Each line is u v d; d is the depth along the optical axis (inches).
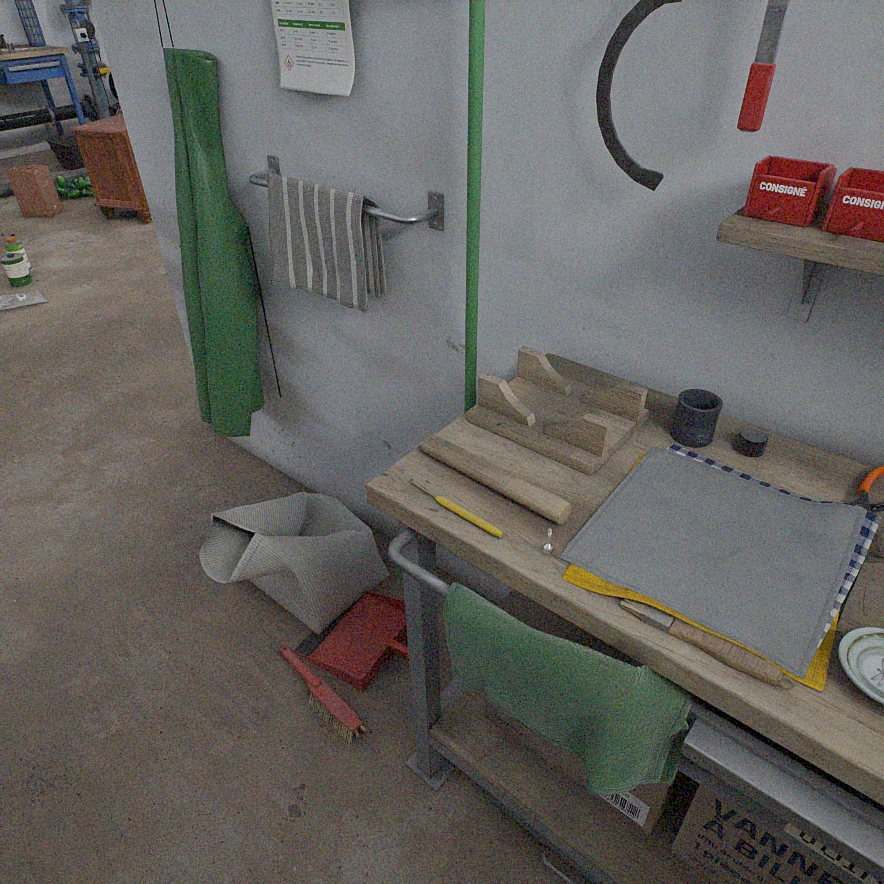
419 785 54.44
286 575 66.32
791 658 26.93
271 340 73.66
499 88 41.58
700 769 30.21
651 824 42.67
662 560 31.33
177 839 51.51
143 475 87.71
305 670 60.15
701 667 26.89
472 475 36.10
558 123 40.16
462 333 53.90
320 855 50.38
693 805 38.80
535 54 39.06
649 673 28.24
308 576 62.38
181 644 66.07
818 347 36.60
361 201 49.18
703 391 38.69
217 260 64.16
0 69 201.33
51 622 68.61
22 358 114.13
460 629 32.37
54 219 174.56
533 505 33.80
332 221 51.87
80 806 53.67
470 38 38.24
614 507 34.38
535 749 47.89
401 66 45.51
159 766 56.18
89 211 179.42
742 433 37.89
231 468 88.50
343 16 45.61
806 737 24.56
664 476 36.25
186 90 58.36
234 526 71.45
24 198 173.29
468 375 51.44
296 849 50.75
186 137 59.69
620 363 45.45
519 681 31.38
